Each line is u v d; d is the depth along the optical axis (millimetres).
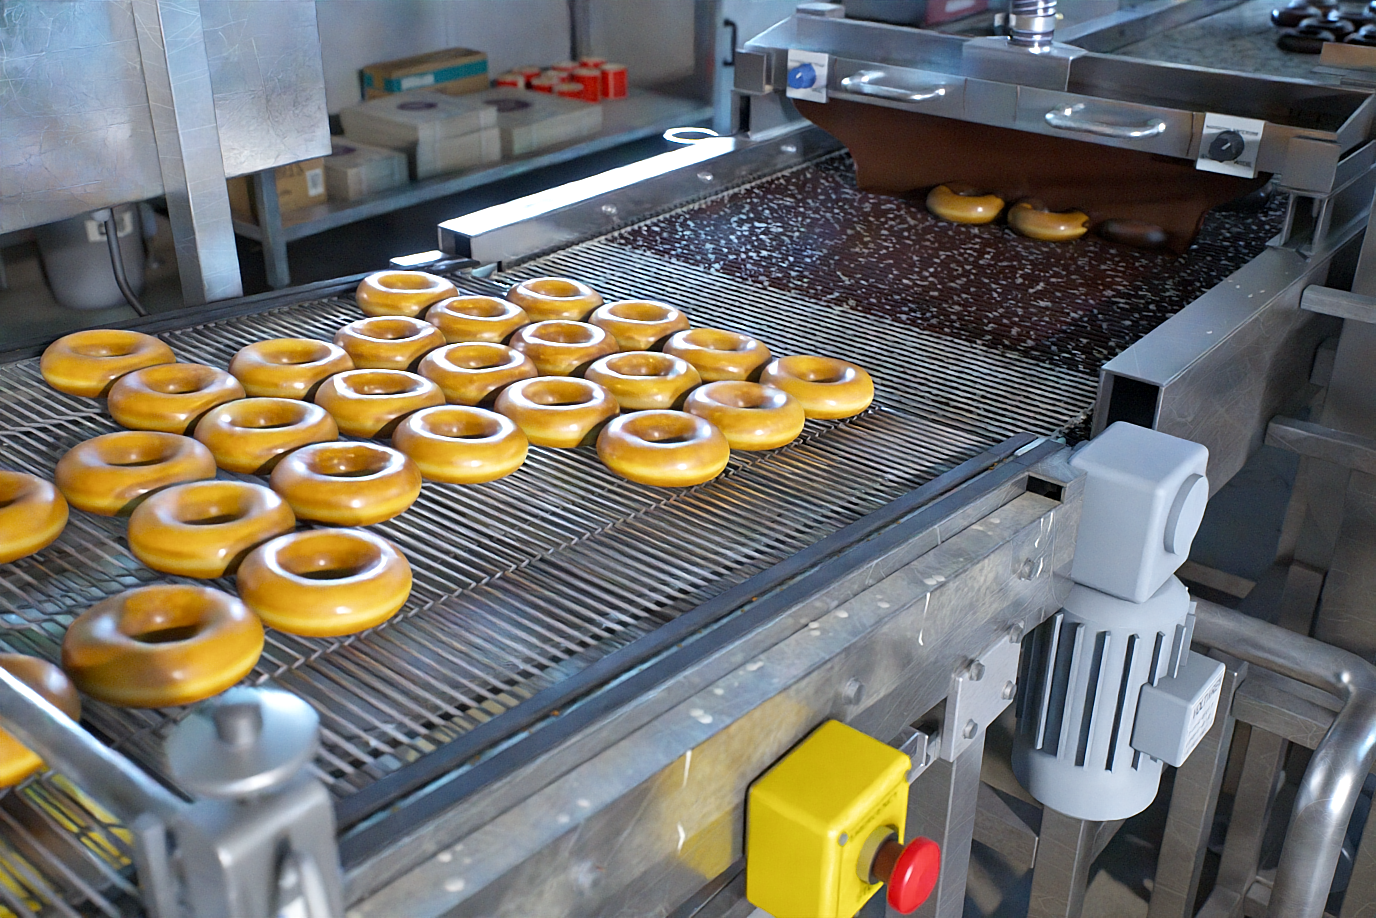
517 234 1429
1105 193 1494
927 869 707
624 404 1026
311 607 699
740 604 768
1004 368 1316
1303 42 2401
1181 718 1023
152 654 635
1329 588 1437
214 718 410
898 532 864
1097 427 1121
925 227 1561
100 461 839
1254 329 1214
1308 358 1398
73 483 812
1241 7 2843
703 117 4873
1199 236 1535
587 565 811
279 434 884
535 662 714
